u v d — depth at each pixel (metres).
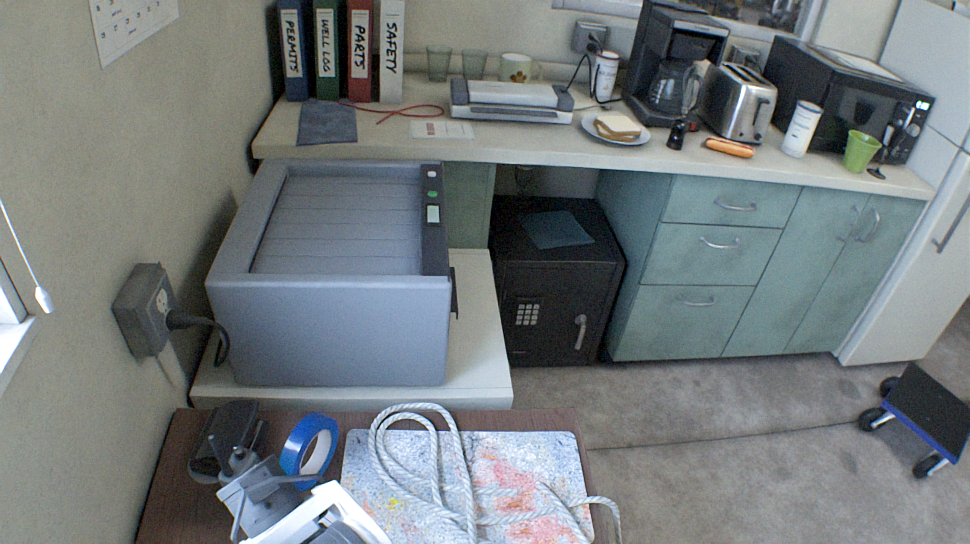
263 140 1.251
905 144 1.616
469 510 0.745
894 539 1.514
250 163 1.298
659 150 1.442
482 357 1.057
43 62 0.458
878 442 1.848
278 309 0.816
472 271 1.261
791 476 1.711
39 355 0.485
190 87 0.885
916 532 1.532
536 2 1.644
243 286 0.780
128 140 0.679
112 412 0.642
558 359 1.993
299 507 0.377
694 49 1.420
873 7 1.710
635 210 1.740
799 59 1.596
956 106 1.487
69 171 0.538
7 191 0.425
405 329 0.875
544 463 0.846
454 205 1.464
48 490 0.477
